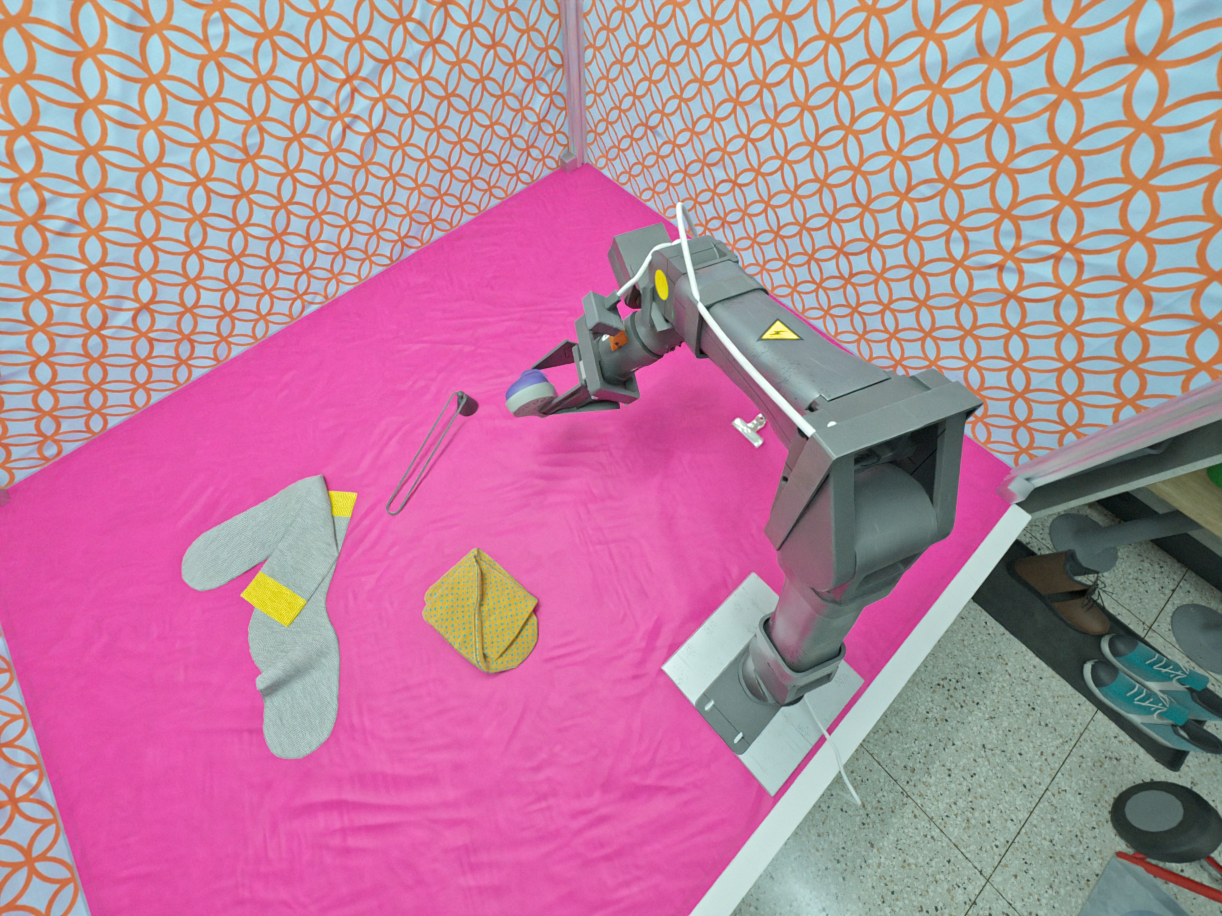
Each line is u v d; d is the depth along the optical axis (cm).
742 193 75.5
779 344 28.5
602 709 57.0
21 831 49.6
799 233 72.1
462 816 52.8
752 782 53.7
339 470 71.1
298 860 51.3
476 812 52.9
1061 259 49.8
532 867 50.8
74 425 70.9
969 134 49.1
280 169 65.9
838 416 23.5
